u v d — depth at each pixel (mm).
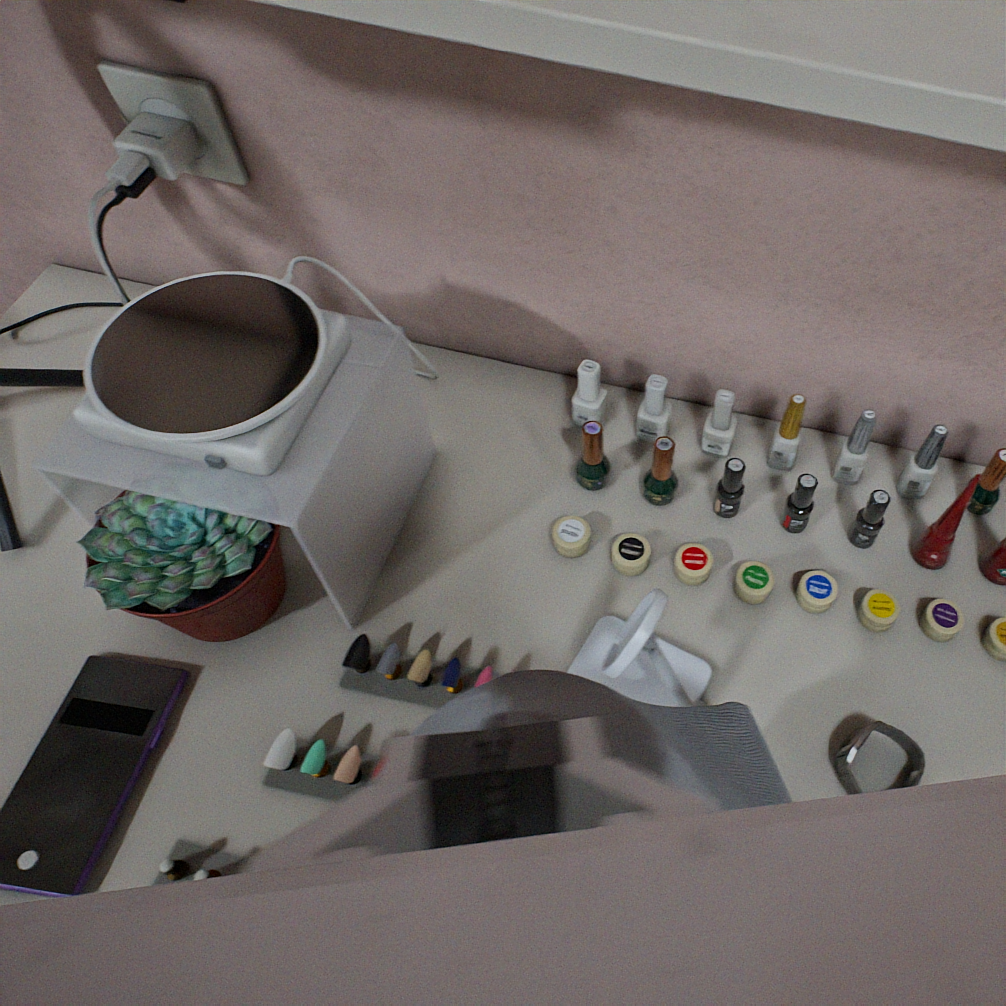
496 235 681
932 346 681
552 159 613
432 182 651
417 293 754
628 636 576
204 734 593
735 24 325
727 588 689
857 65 316
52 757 567
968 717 646
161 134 625
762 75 322
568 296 719
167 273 802
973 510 743
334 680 621
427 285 743
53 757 567
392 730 605
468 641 646
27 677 604
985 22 341
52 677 606
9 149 715
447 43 557
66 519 674
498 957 69
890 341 686
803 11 334
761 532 721
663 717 475
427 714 614
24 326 775
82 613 633
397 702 617
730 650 660
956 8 346
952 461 779
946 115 320
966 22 340
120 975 68
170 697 596
